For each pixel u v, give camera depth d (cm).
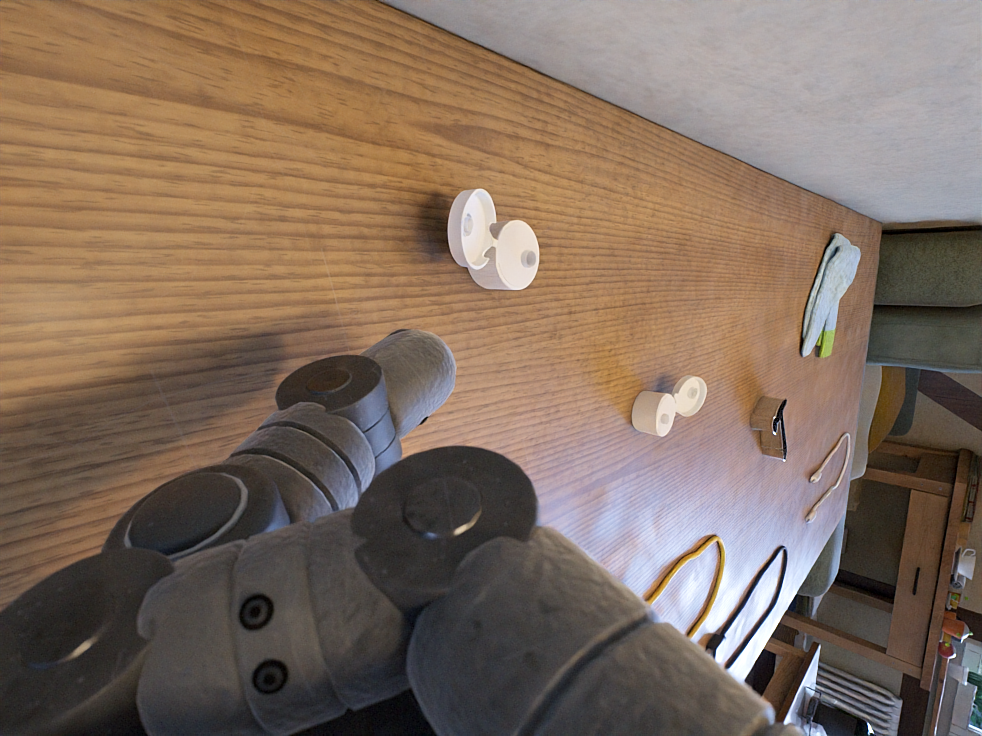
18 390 12.2
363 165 17.9
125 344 13.6
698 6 18.3
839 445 93.3
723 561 52.3
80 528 13.4
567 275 27.4
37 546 12.8
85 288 12.8
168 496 8.4
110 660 5.2
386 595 5.7
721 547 51.5
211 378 15.2
